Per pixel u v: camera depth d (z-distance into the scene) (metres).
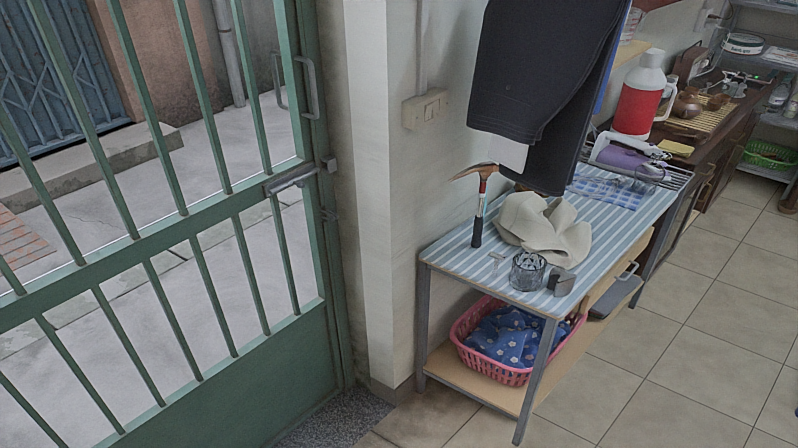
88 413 2.132
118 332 1.269
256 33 4.117
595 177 2.054
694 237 3.066
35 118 3.345
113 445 1.412
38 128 3.337
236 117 4.095
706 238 3.061
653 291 2.725
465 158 1.680
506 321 2.100
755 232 3.112
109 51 3.379
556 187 1.406
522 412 1.906
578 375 2.322
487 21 1.210
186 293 2.659
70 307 2.571
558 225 1.720
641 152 2.238
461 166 1.685
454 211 1.789
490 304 2.213
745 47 3.022
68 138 3.494
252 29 4.075
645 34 2.334
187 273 2.769
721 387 2.281
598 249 1.731
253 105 1.260
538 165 1.395
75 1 3.195
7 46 3.056
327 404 2.192
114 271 1.175
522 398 1.997
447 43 1.344
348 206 1.599
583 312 1.705
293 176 1.435
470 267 1.656
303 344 1.885
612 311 2.342
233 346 1.604
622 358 2.396
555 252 1.668
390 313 1.809
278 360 1.819
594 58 1.156
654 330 2.525
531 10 1.146
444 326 2.188
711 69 2.898
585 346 2.191
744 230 3.125
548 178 1.397
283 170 1.414
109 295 2.638
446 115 1.492
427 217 1.677
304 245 2.955
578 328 2.043
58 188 3.233
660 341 2.474
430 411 2.176
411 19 1.207
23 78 3.142
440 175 1.617
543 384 2.046
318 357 1.998
